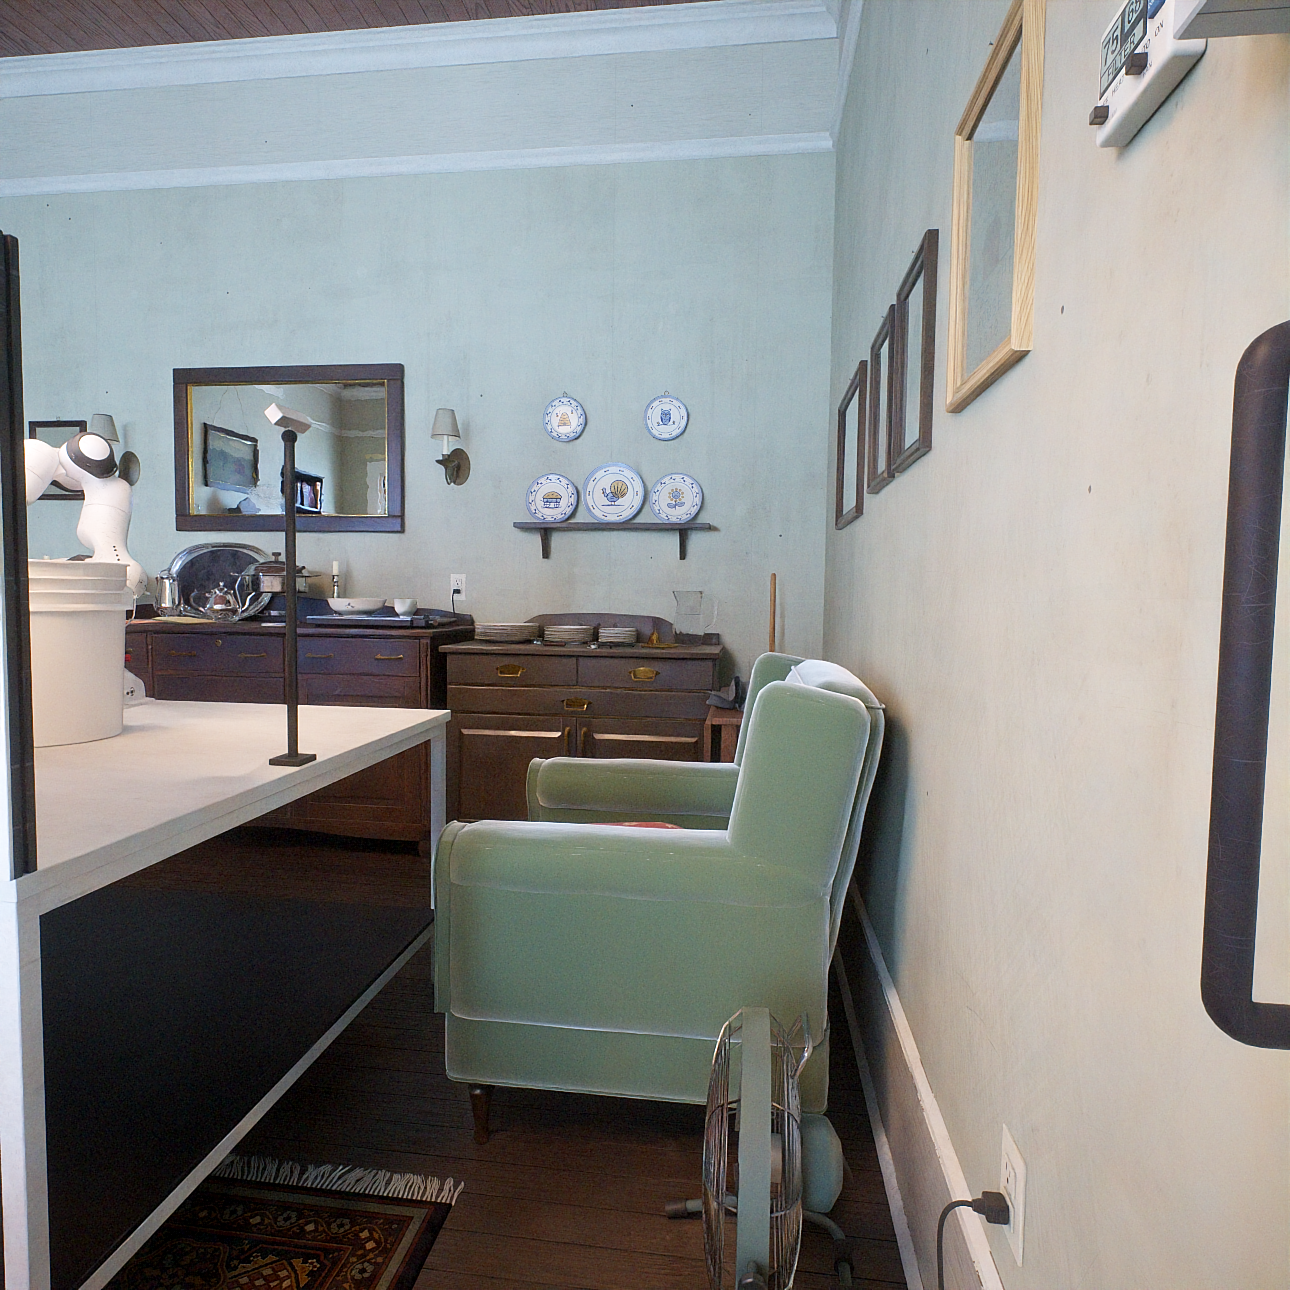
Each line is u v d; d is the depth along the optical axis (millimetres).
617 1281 1269
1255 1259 479
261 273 3655
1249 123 510
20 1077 907
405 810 3160
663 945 1443
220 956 1865
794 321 3365
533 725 3121
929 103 1485
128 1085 1380
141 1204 1115
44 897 931
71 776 1359
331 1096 1721
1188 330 577
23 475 881
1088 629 736
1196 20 423
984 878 1038
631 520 3500
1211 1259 524
